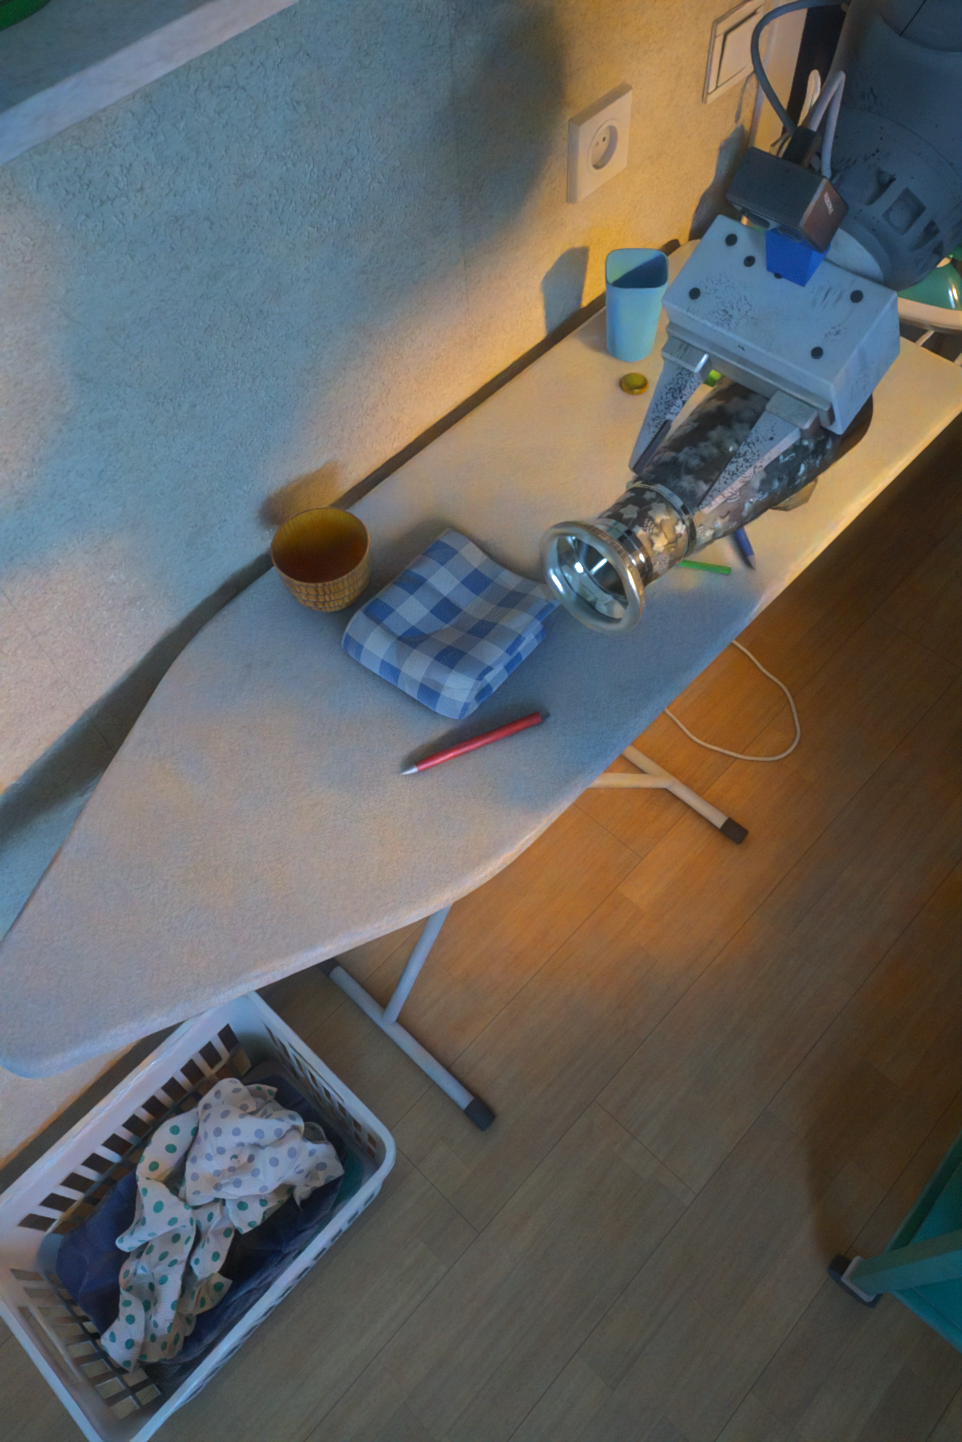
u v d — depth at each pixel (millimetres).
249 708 968
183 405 888
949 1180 1359
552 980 1725
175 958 852
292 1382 1463
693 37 1106
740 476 569
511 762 929
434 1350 1475
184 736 955
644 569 576
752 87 1242
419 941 1587
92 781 1092
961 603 2062
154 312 814
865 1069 1637
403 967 1746
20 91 502
